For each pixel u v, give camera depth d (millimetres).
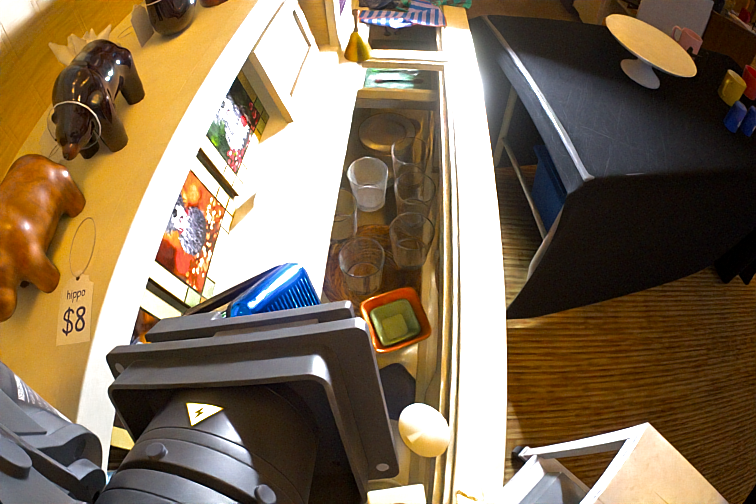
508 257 1403
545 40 886
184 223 444
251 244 527
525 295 1071
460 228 564
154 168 223
